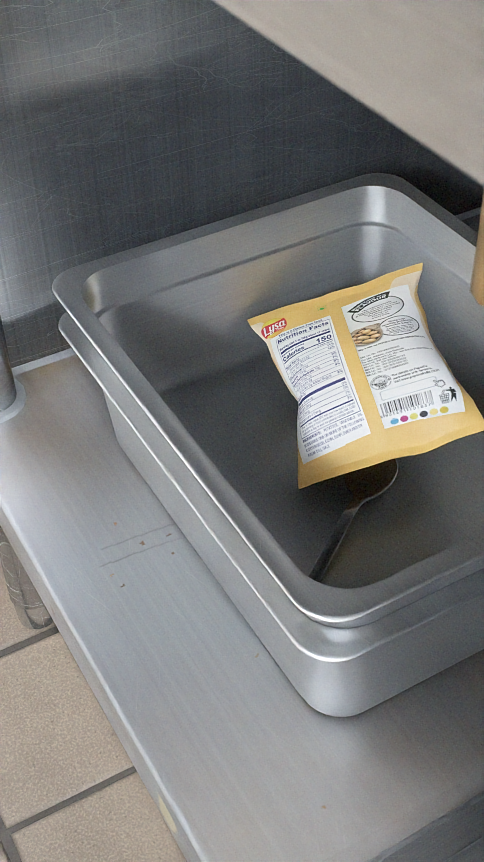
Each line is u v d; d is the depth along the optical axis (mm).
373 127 920
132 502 731
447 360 771
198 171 857
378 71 144
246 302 775
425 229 755
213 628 653
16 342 866
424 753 589
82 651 646
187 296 747
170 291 737
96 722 898
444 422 672
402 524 670
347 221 786
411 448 676
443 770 582
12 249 815
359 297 756
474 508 679
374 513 677
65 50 745
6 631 968
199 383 773
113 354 639
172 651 642
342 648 519
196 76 807
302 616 533
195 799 572
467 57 128
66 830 830
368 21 142
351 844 553
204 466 569
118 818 836
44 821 836
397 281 754
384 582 509
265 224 749
